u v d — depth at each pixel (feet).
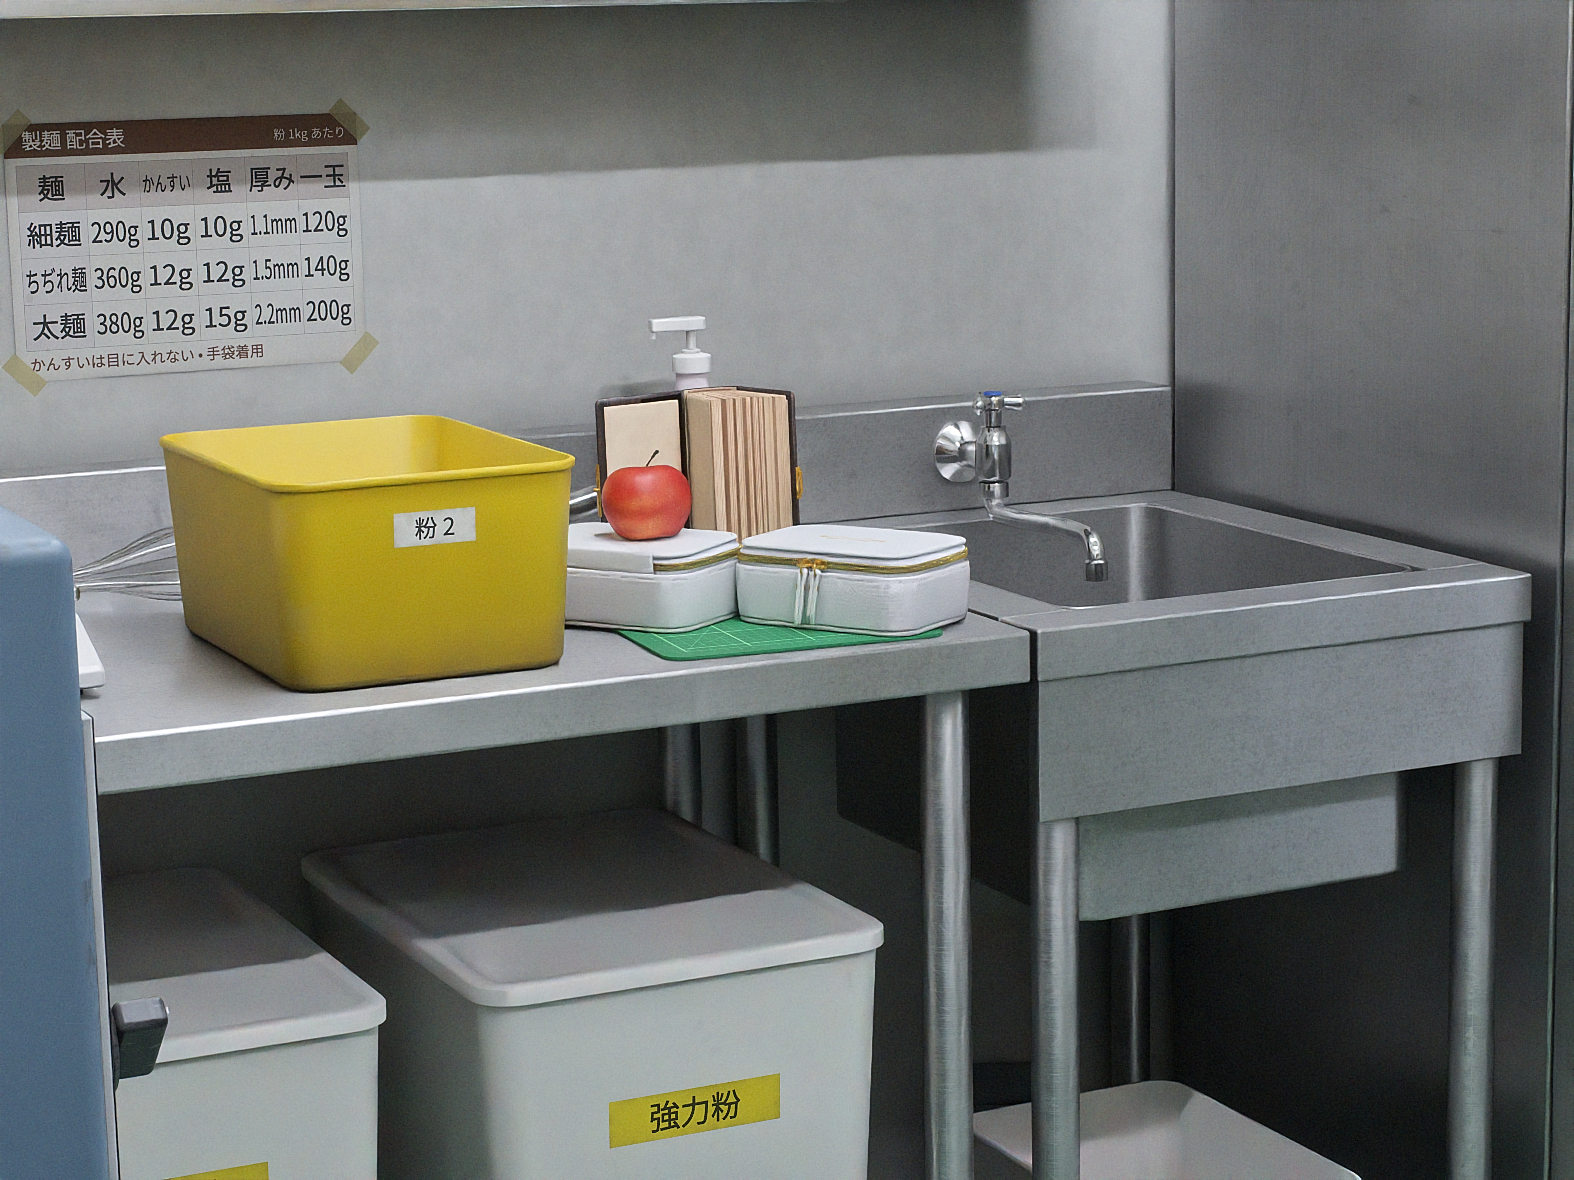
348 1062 7.755
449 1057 8.204
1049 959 8.415
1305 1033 10.169
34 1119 3.495
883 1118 10.534
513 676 7.755
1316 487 9.838
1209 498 10.369
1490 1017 9.046
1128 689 8.351
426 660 7.691
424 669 7.694
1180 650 8.377
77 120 8.958
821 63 9.884
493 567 7.716
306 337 9.321
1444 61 9.094
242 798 9.451
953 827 8.285
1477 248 9.042
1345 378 9.653
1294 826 8.857
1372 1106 9.882
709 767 10.079
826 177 9.948
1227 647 8.437
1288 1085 10.282
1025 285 10.299
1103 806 8.372
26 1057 3.481
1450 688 8.787
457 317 9.511
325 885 8.918
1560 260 8.731
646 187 9.702
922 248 10.124
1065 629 8.222
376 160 9.336
